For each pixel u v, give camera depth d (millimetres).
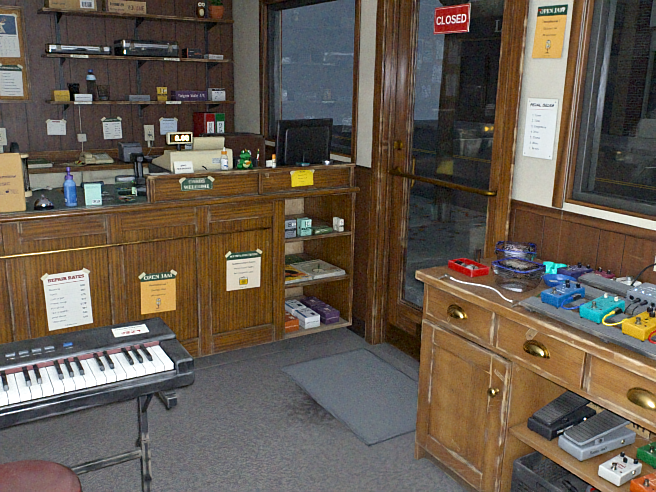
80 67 4450
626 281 2184
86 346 1641
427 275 2340
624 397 1712
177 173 3000
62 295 2863
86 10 4142
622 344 1691
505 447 2139
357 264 3767
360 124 3576
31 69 4297
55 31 4320
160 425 2800
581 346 1783
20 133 4349
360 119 3571
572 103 2349
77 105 4494
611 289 2003
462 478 2312
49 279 2819
